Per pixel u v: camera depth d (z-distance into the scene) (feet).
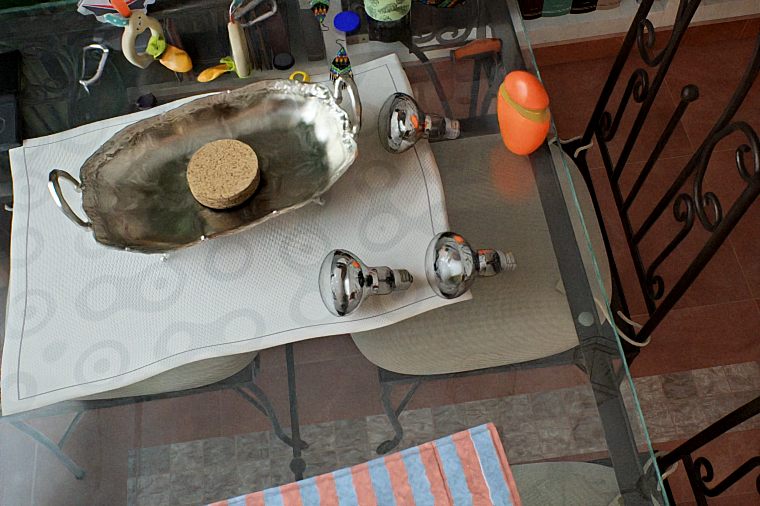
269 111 3.282
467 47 3.452
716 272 5.604
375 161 3.271
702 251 3.087
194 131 3.248
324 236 3.107
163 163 3.221
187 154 3.239
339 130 3.110
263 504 2.604
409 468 2.632
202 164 3.097
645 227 3.654
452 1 3.693
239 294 3.003
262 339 2.903
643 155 6.139
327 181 3.062
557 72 6.609
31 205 3.270
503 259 2.900
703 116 6.288
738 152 2.786
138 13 3.406
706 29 6.506
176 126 3.207
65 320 2.995
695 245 5.721
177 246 2.846
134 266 3.094
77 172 3.341
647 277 3.679
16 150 3.420
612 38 6.457
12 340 2.966
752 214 5.818
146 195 3.149
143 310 2.995
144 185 3.174
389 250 3.056
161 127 3.187
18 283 3.088
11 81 3.597
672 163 6.085
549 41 6.449
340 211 3.160
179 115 3.184
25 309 3.028
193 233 3.047
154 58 3.556
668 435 5.056
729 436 5.028
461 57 3.465
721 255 5.668
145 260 3.104
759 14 6.467
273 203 3.092
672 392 5.194
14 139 3.432
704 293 5.529
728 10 6.391
